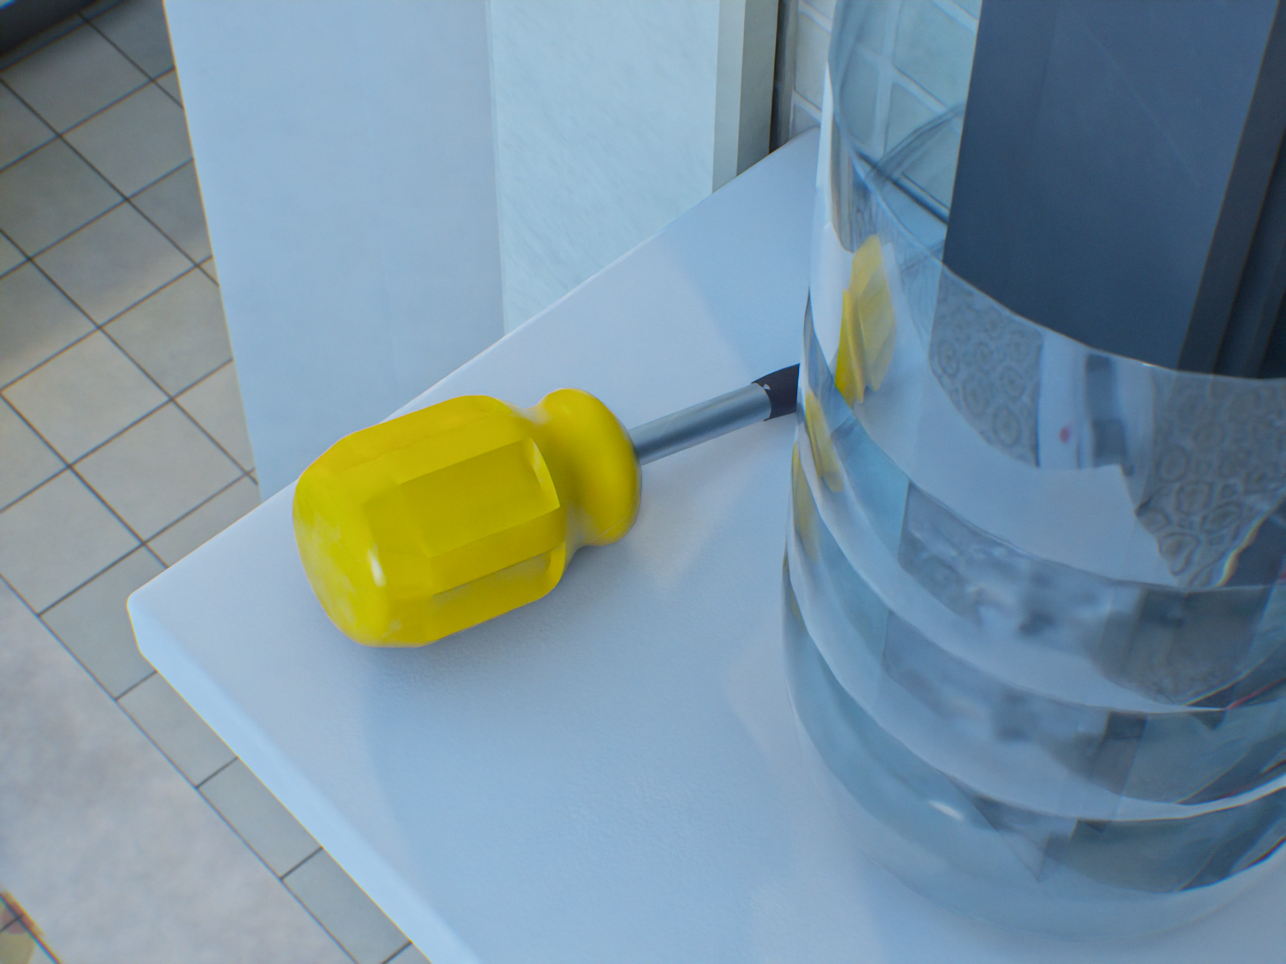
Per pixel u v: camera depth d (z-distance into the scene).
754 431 0.414
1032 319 0.288
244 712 0.383
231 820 1.869
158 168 2.239
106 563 1.999
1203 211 0.251
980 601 0.333
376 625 0.369
